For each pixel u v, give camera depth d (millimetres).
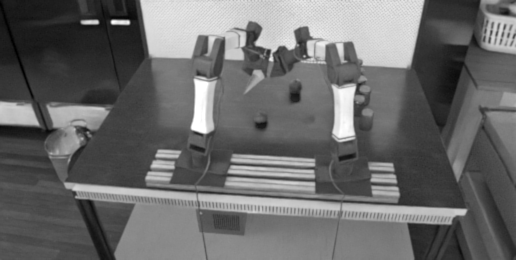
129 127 1795
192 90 2031
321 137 1732
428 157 1628
